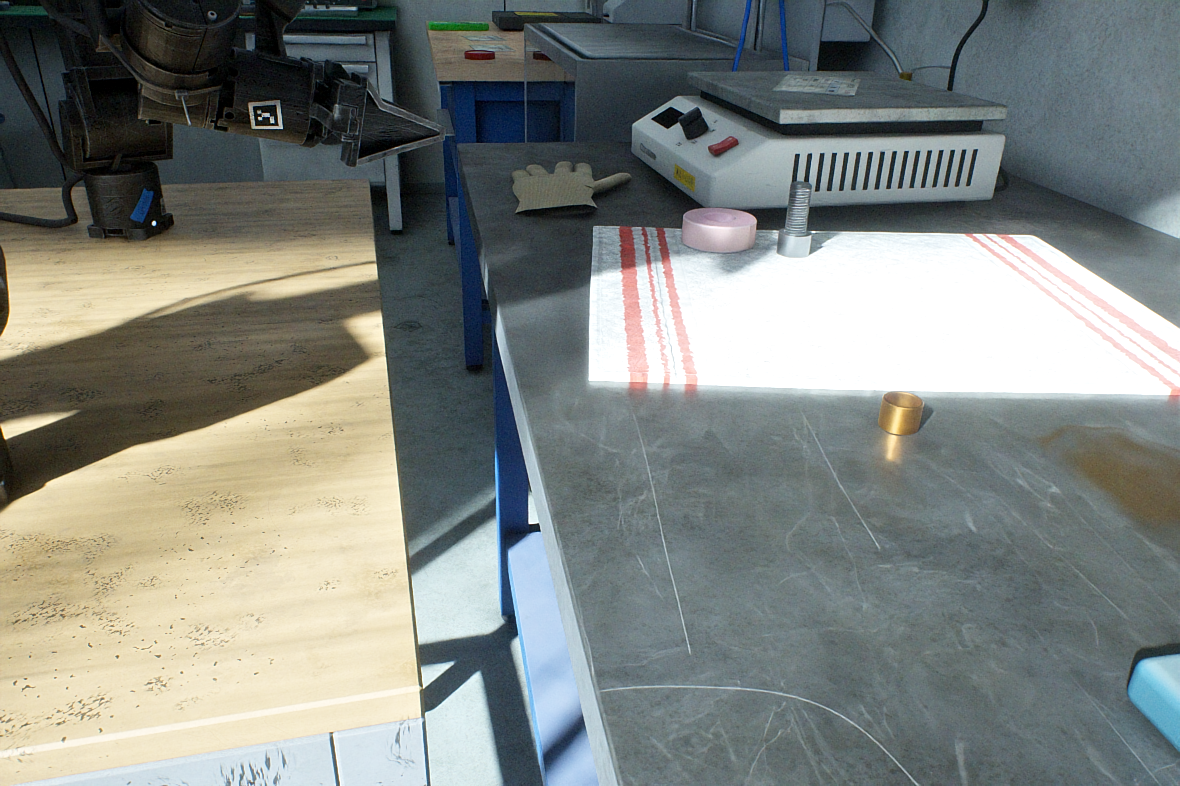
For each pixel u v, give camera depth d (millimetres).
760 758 318
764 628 379
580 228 908
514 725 1379
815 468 497
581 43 1584
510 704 1417
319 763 336
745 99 986
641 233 880
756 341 646
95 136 739
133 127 753
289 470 462
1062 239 918
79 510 425
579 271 788
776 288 746
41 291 681
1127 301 743
